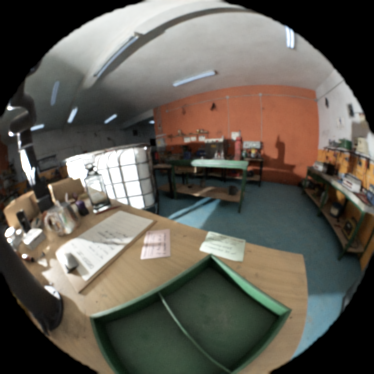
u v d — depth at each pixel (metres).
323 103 1.226
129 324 0.119
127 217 0.430
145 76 2.019
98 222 0.405
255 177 3.077
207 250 0.269
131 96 2.943
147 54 1.264
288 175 2.836
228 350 0.075
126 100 3.148
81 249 0.268
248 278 0.188
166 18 0.397
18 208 0.322
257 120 2.770
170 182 2.432
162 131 4.658
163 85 2.599
